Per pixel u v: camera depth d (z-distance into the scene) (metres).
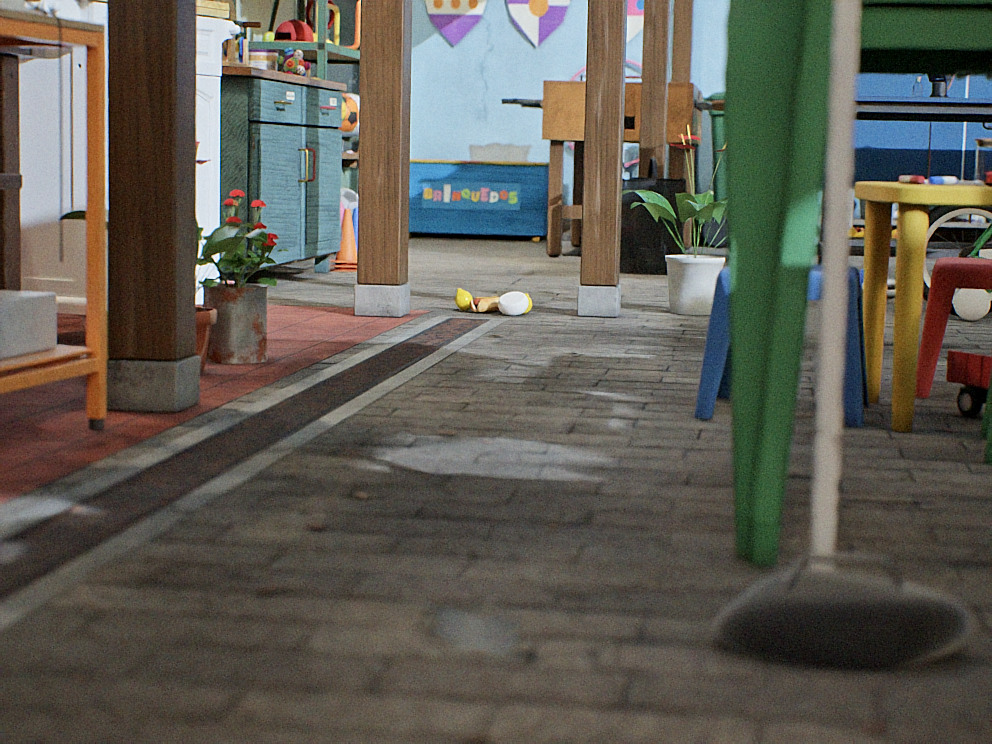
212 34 4.924
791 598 1.907
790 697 1.774
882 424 3.653
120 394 3.579
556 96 9.259
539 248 10.342
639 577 2.271
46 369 3.130
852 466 3.135
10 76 4.150
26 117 4.592
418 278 7.615
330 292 6.748
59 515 2.548
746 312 2.383
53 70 4.542
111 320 3.571
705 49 11.216
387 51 5.675
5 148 4.140
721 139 10.784
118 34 3.503
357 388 3.999
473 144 11.485
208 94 4.919
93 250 3.295
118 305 3.565
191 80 3.593
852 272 3.676
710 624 2.045
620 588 2.215
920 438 3.475
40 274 4.621
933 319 4.076
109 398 3.583
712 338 3.669
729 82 2.393
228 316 4.408
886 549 2.466
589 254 5.938
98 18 4.478
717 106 9.295
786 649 1.885
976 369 3.749
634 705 1.736
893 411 3.552
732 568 2.328
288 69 7.325
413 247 10.122
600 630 2.009
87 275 3.304
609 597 2.164
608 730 1.659
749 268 2.381
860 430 3.562
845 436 3.477
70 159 4.546
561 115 9.266
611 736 1.642
